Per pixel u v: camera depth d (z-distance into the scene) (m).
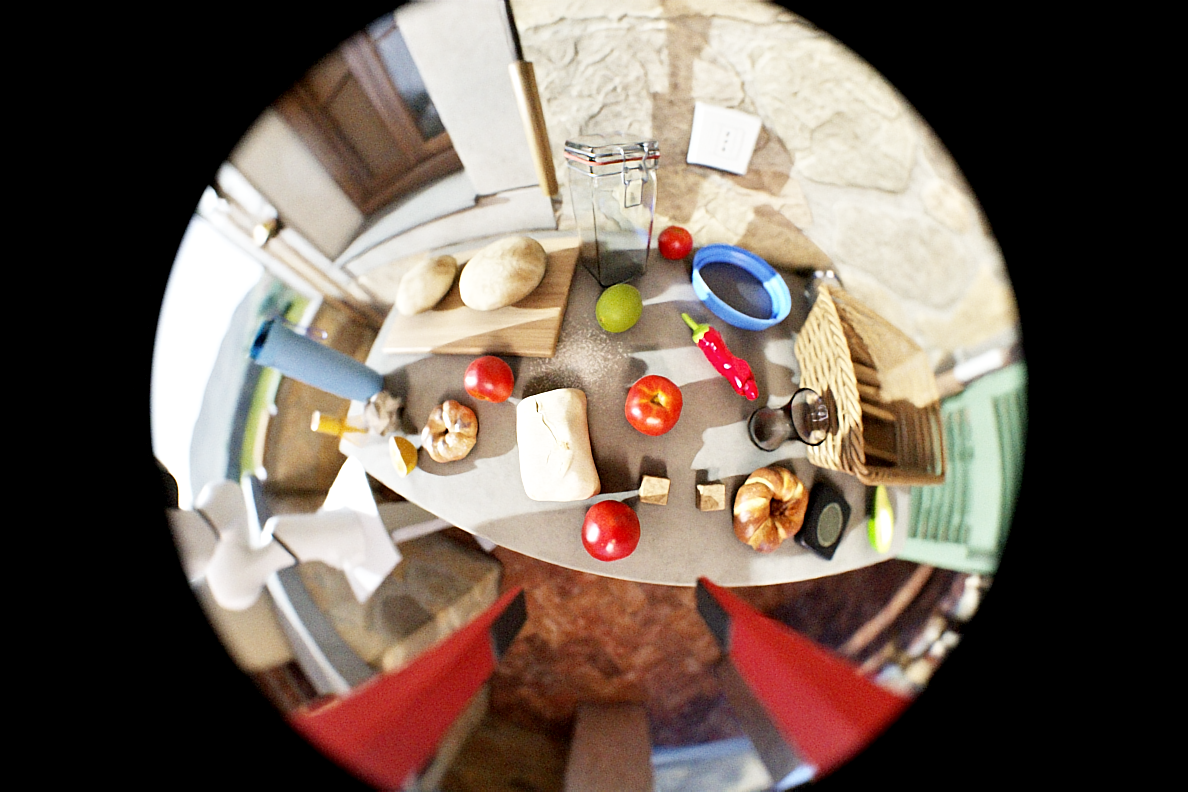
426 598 0.519
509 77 0.089
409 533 0.520
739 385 0.218
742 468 0.223
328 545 0.235
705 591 0.061
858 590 0.580
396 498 1.154
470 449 0.264
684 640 0.768
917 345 0.122
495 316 0.297
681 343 0.275
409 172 0.353
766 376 0.250
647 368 0.270
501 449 0.260
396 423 0.270
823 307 0.168
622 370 0.272
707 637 0.752
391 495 1.163
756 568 0.185
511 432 0.264
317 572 0.291
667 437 0.244
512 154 0.216
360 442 0.271
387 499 1.149
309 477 0.620
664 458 0.238
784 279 0.295
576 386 0.272
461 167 0.360
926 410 0.115
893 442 0.179
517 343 0.278
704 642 0.743
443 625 0.483
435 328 0.309
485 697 0.633
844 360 0.142
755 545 0.176
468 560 0.903
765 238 0.267
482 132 0.169
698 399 0.252
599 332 0.290
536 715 0.615
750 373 0.216
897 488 0.157
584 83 0.106
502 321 0.293
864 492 0.177
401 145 0.258
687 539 0.210
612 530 0.173
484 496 0.245
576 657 0.794
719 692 0.572
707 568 0.196
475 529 0.234
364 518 0.344
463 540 1.049
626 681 0.706
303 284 0.477
